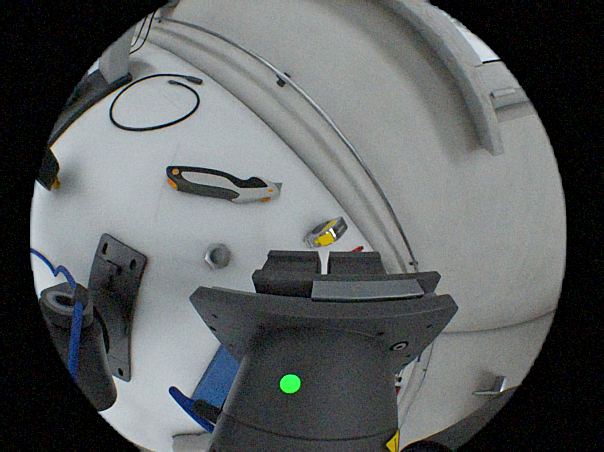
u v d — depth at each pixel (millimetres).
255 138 265
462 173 175
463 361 466
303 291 58
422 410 400
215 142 213
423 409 402
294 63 167
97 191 87
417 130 177
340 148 277
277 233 258
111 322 60
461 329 614
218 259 193
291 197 292
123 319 85
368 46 102
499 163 103
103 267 85
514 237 140
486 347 368
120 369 58
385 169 266
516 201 103
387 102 168
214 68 193
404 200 293
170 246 156
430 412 337
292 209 288
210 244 190
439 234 299
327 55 139
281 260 75
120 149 108
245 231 225
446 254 325
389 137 214
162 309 132
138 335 100
